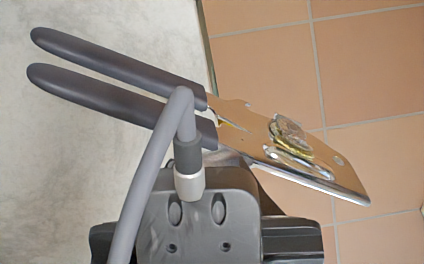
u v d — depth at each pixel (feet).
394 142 5.561
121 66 1.447
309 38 5.198
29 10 2.043
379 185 5.715
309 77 5.322
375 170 5.658
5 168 2.251
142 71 1.468
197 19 2.102
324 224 5.849
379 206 5.796
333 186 1.513
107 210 2.322
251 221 0.926
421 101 5.423
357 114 5.455
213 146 1.403
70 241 2.369
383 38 5.209
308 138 1.655
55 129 2.200
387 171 5.665
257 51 5.230
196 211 0.922
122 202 2.312
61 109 2.174
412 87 5.374
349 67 5.297
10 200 2.299
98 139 2.218
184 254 0.940
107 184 2.283
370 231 5.893
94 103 1.309
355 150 5.580
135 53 2.108
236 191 0.914
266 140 1.526
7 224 2.337
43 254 2.388
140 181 0.775
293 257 1.169
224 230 0.930
